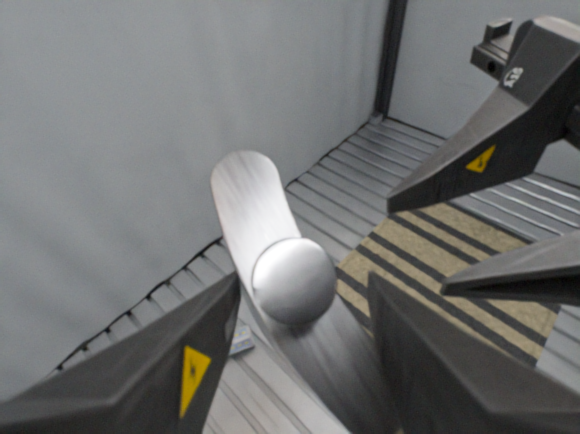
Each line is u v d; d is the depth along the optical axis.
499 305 0.514
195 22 0.405
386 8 0.707
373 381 0.086
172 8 0.379
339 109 0.756
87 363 0.055
